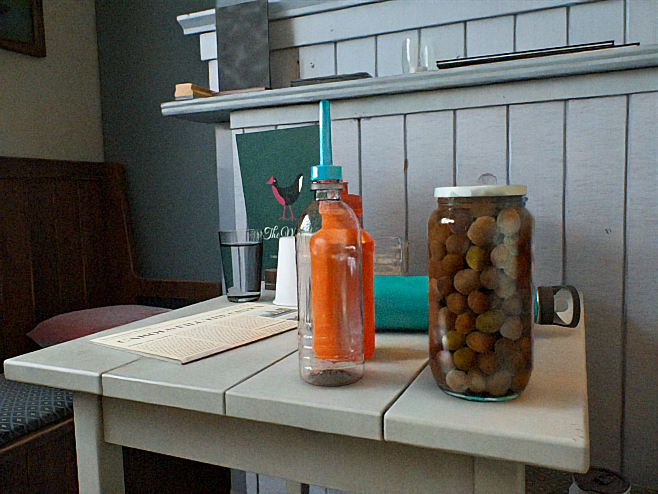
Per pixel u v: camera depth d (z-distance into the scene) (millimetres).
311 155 998
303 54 1315
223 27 1317
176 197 1883
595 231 990
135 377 571
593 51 933
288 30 1311
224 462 603
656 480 986
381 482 529
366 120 1145
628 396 992
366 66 1254
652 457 985
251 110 1245
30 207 1676
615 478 627
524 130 1022
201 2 1771
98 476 673
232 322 793
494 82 1023
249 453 589
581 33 1072
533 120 1015
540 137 1012
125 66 1921
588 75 965
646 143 945
